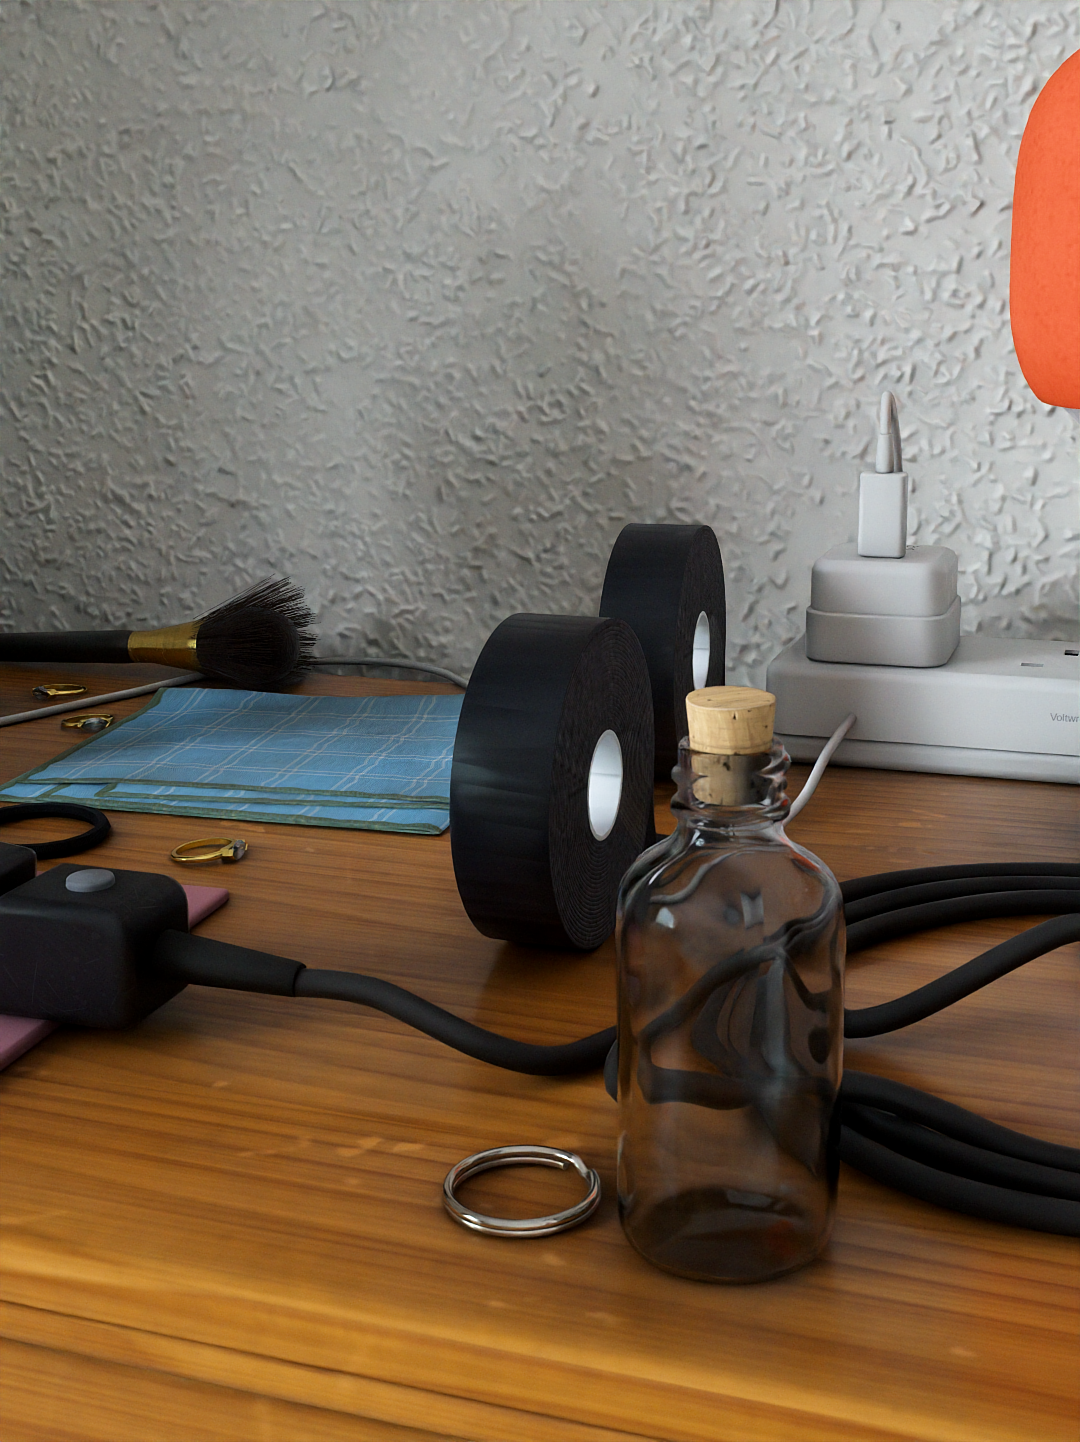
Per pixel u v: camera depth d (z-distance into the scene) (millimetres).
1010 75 655
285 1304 321
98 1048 420
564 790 439
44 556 846
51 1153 372
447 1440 324
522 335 741
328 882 525
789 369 708
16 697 745
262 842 561
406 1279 325
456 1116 385
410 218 745
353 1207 349
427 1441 325
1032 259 498
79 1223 345
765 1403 292
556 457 749
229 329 785
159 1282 329
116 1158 369
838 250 691
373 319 761
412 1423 314
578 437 744
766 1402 292
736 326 711
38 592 852
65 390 820
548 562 761
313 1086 399
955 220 674
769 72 683
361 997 405
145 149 778
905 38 664
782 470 718
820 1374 296
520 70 715
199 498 810
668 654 572
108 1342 333
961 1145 356
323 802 588
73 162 791
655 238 713
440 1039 397
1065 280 487
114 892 420
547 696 435
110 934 409
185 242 782
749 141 692
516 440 753
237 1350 325
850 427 705
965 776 616
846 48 672
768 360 710
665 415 729
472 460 762
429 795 589
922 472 700
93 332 808
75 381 817
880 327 692
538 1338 308
